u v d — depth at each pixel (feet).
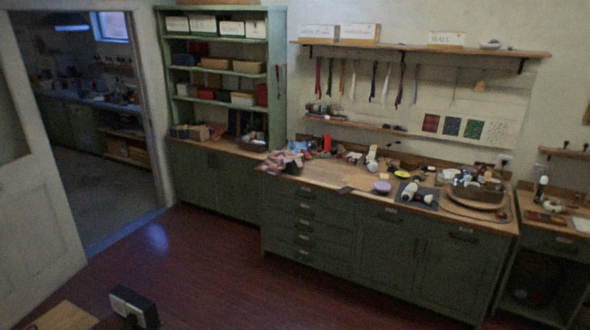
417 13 7.727
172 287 8.755
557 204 7.119
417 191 7.556
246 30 9.019
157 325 4.192
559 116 7.212
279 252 9.473
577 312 7.081
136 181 14.113
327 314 8.022
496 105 7.621
